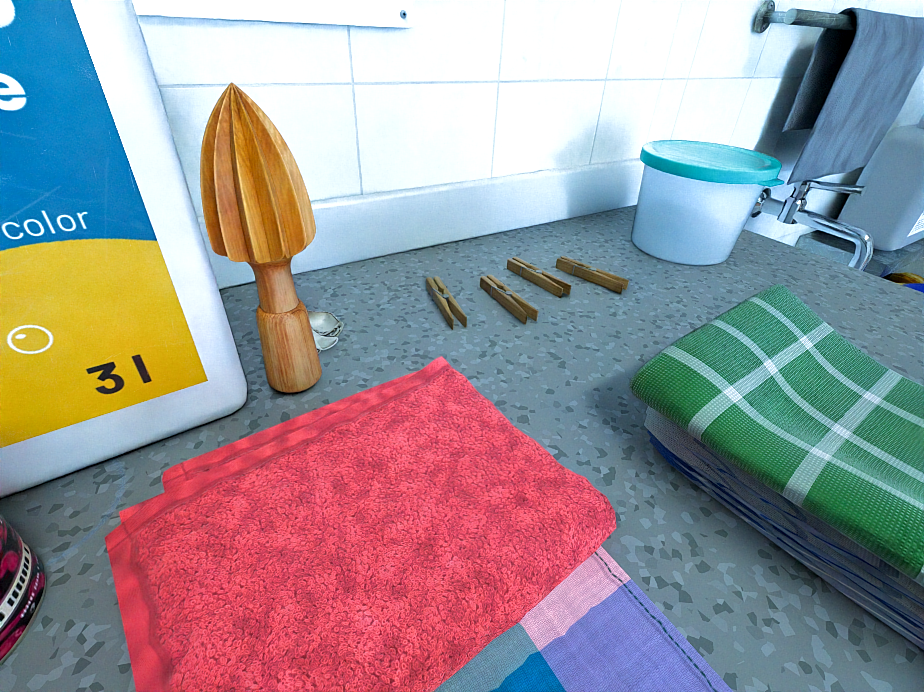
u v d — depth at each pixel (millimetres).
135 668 158
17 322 181
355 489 212
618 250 499
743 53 618
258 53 334
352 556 186
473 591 176
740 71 633
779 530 215
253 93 345
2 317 177
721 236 549
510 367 320
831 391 254
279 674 151
